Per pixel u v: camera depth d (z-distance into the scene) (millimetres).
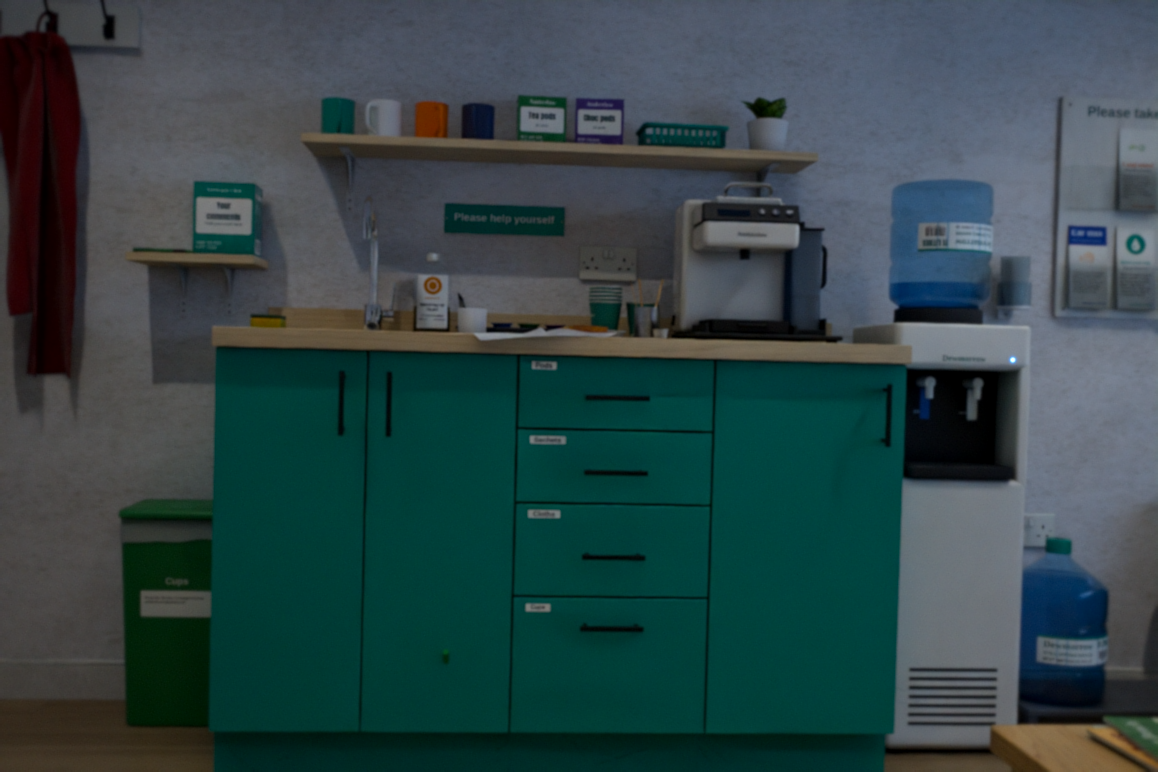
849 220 2942
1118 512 3010
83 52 2805
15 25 2773
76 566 2835
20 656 2832
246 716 2317
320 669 2325
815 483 2383
